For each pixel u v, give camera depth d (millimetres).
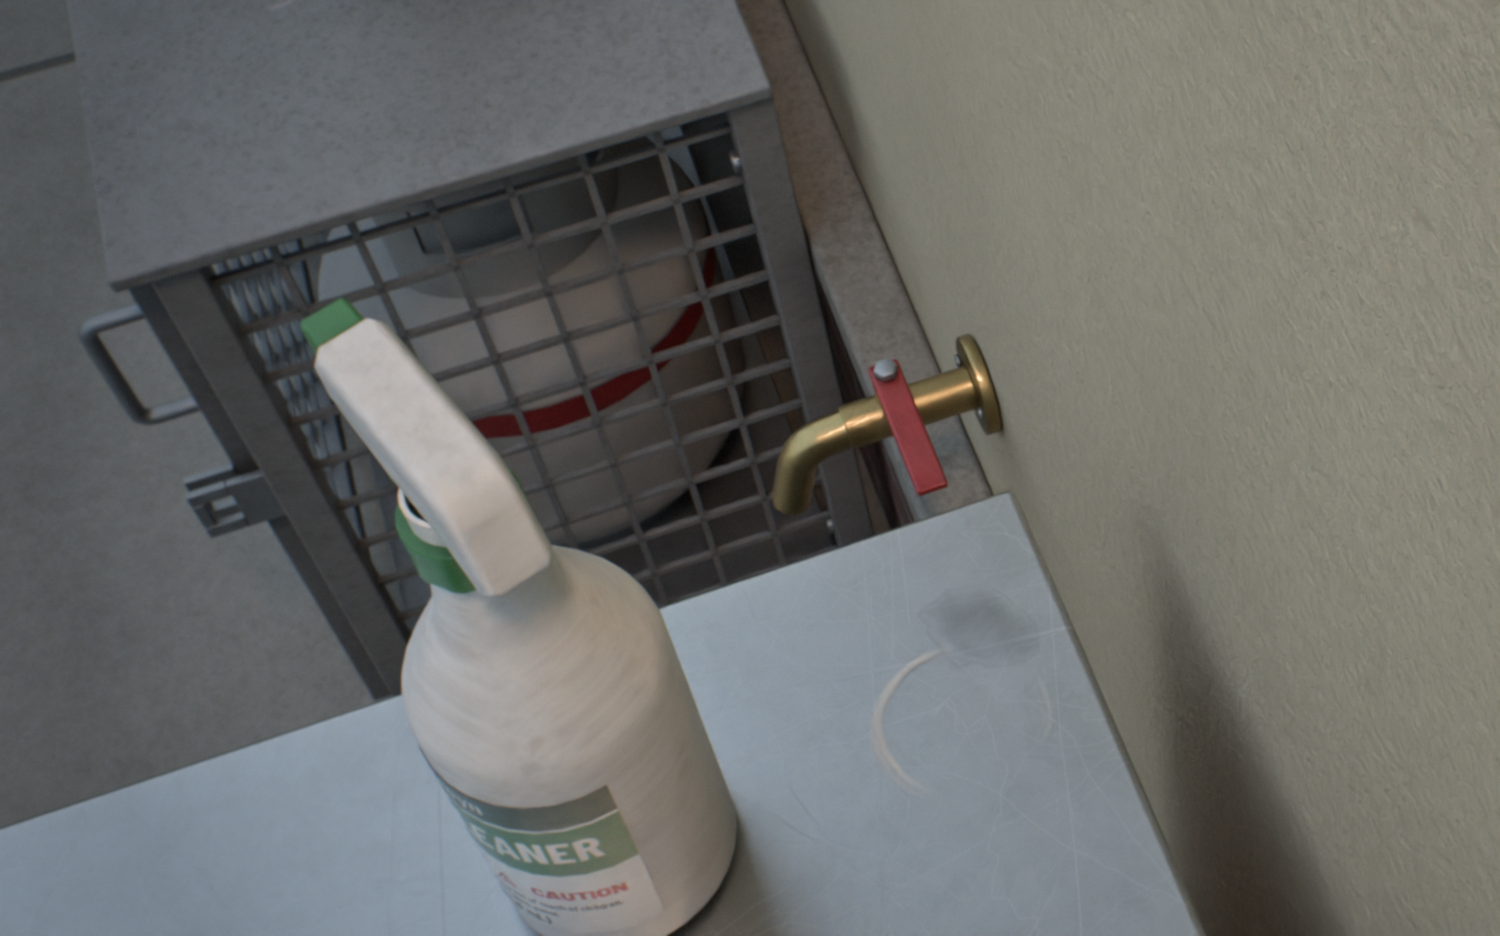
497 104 1490
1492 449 537
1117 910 847
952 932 845
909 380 1545
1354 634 714
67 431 2156
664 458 1885
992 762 886
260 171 1465
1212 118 683
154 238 1435
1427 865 718
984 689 905
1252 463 773
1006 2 929
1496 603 570
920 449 1280
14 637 2022
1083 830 867
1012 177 1045
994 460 1431
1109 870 856
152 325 1520
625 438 1836
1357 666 723
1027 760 885
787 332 1687
